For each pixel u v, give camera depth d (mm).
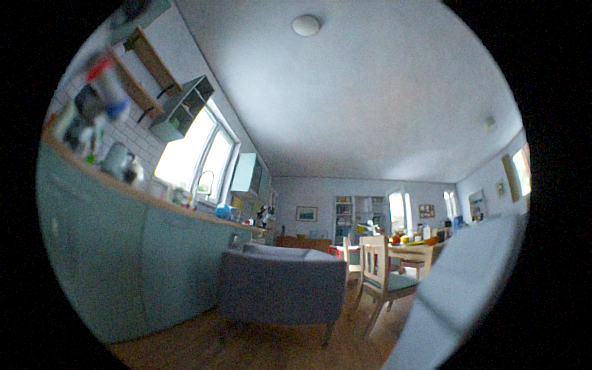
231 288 561
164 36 467
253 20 735
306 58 1209
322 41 954
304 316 523
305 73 1422
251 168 2312
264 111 2150
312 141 2792
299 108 2025
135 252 342
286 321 507
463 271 95
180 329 385
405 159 2726
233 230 1249
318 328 693
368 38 750
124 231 312
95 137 176
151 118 794
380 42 737
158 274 430
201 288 717
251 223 2231
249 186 2204
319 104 1892
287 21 755
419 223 3102
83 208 132
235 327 627
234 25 771
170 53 671
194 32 734
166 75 677
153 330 226
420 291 220
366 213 3670
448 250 220
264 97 1870
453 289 89
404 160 2774
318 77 1451
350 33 766
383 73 1121
